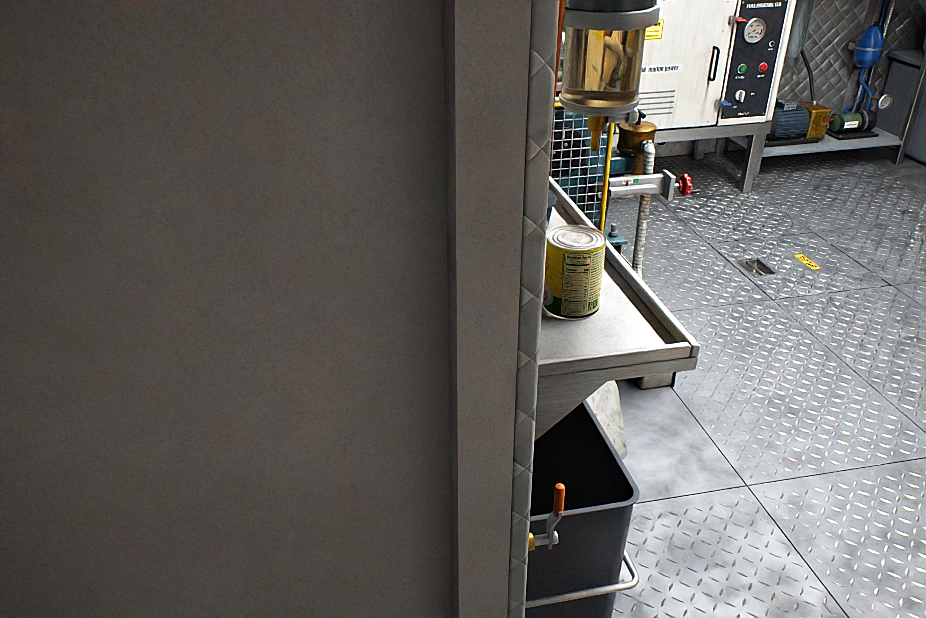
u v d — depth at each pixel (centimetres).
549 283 102.2
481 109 63.8
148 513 82.2
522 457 84.0
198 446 79.4
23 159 62.4
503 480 84.8
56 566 83.1
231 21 60.6
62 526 80.7
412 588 96.4
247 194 67.5
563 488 104.4
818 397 219.4
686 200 341.4
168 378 74.8
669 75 311.3
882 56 386.8
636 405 216.5
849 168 373.0
